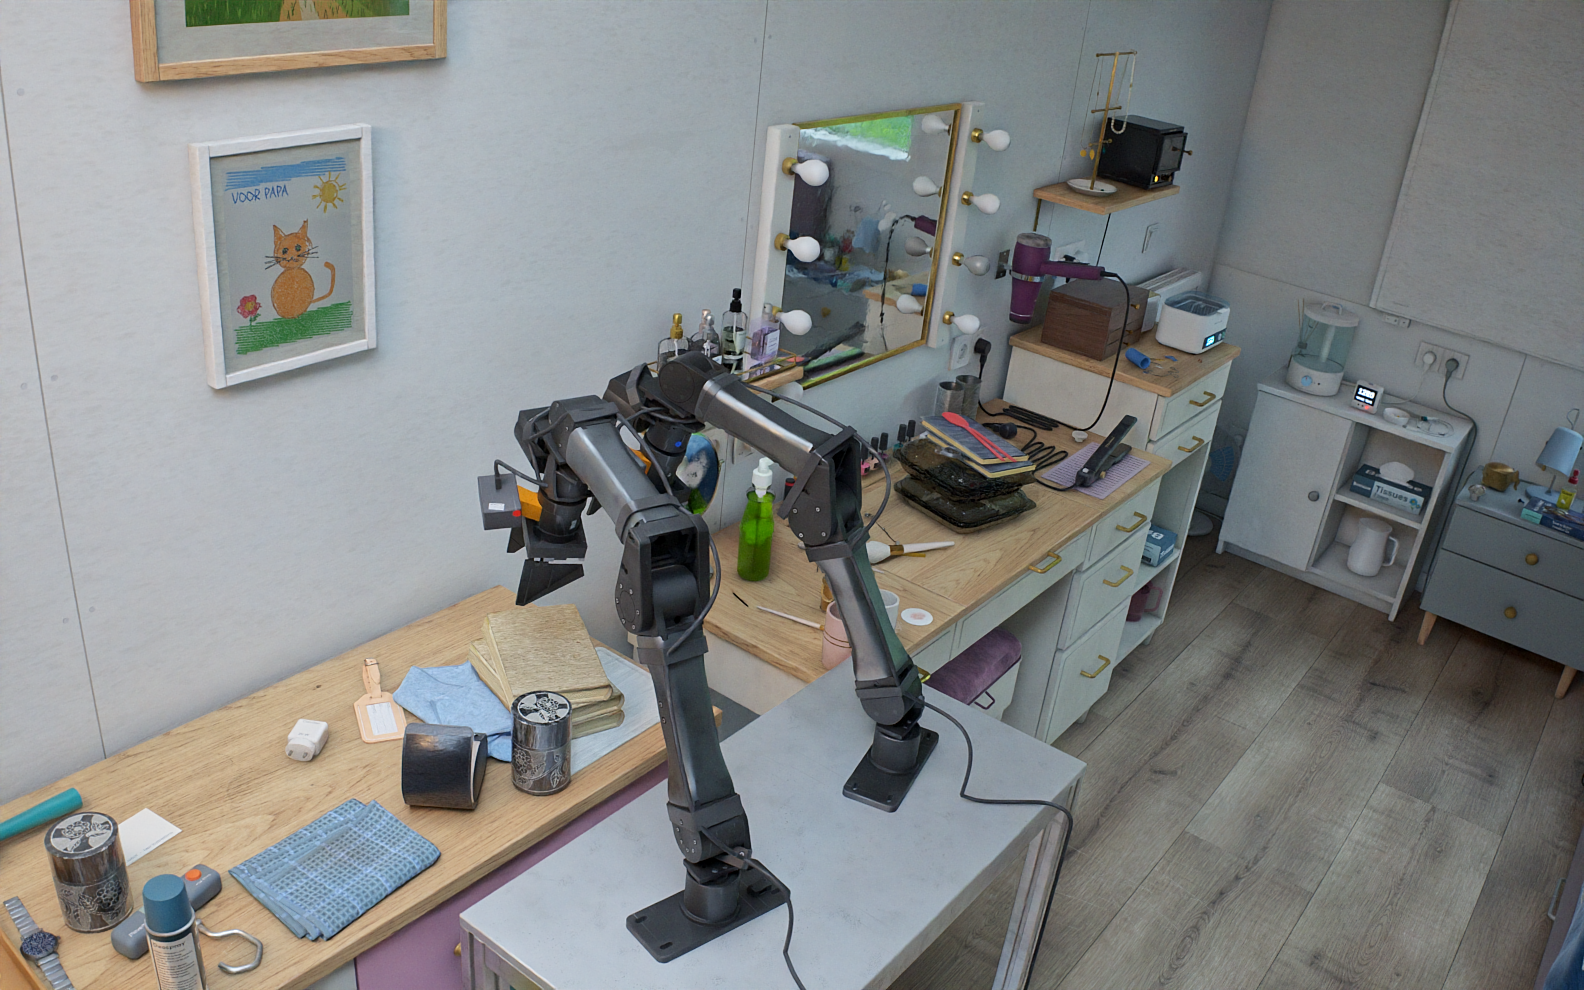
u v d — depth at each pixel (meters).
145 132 1.340
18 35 1.198
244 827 1.473
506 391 1.913
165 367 1.458
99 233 1.339
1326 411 3.891
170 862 1.408
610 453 1.462
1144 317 3.310
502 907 1.441
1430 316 3.880
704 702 1.414
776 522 2.522
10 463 1.345
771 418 1.630
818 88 2.253
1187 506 3.523
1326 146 3.959
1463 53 3.596
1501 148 3.611
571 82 1.799
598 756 1.663
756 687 2.170
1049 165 3.070
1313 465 3.972
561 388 2.006
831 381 2.628
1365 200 3.935
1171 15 3.341
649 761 1.681
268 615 1.702
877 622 1.628
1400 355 4.004
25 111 1.231
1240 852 2.918
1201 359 3.196
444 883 1.433
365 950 1.361
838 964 1.417
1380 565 4.057
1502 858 2.967
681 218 2.088
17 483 1.359
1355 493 4.005
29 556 1.399
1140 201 3.101
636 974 1.374
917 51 2.456
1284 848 2.943
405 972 1.447
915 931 1.474
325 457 1.689
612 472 1.437
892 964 1.437
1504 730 3.472
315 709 1.688
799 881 1.530
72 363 1.365
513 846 1.509
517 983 1.395
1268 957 2.619
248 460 1.594
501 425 1.930
